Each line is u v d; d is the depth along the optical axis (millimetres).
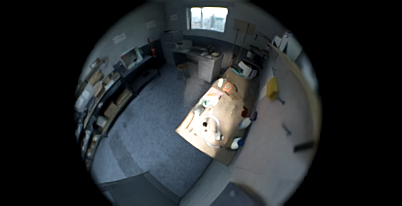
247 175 324
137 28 913
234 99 922
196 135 725
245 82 1095
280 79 389
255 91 1019
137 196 433
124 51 1141
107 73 1042
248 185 254
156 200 578
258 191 171
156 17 999
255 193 175
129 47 1188
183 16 1101
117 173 955
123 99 1622
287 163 124
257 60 1196
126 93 1701
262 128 441
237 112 850
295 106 190
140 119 1641
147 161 1240
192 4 678
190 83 2132
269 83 453
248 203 120
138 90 2073
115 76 1139
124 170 1047
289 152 142
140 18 694
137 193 479
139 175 840
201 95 1943
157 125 1591
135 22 701
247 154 439
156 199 597
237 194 203
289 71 264
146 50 1736
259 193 157
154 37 1590
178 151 1376
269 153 253
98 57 532
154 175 1124
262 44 901
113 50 823
